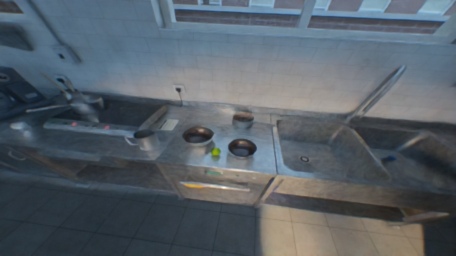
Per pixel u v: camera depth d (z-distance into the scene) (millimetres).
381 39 857
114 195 1411
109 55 1040
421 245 1182
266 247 1132
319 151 1249
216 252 1095
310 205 1235
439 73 883
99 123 938
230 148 865
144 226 1212
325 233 1224
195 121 1108
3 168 1366
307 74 979
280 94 1118
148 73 1113
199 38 890
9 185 1450
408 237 1224
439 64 847
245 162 805
